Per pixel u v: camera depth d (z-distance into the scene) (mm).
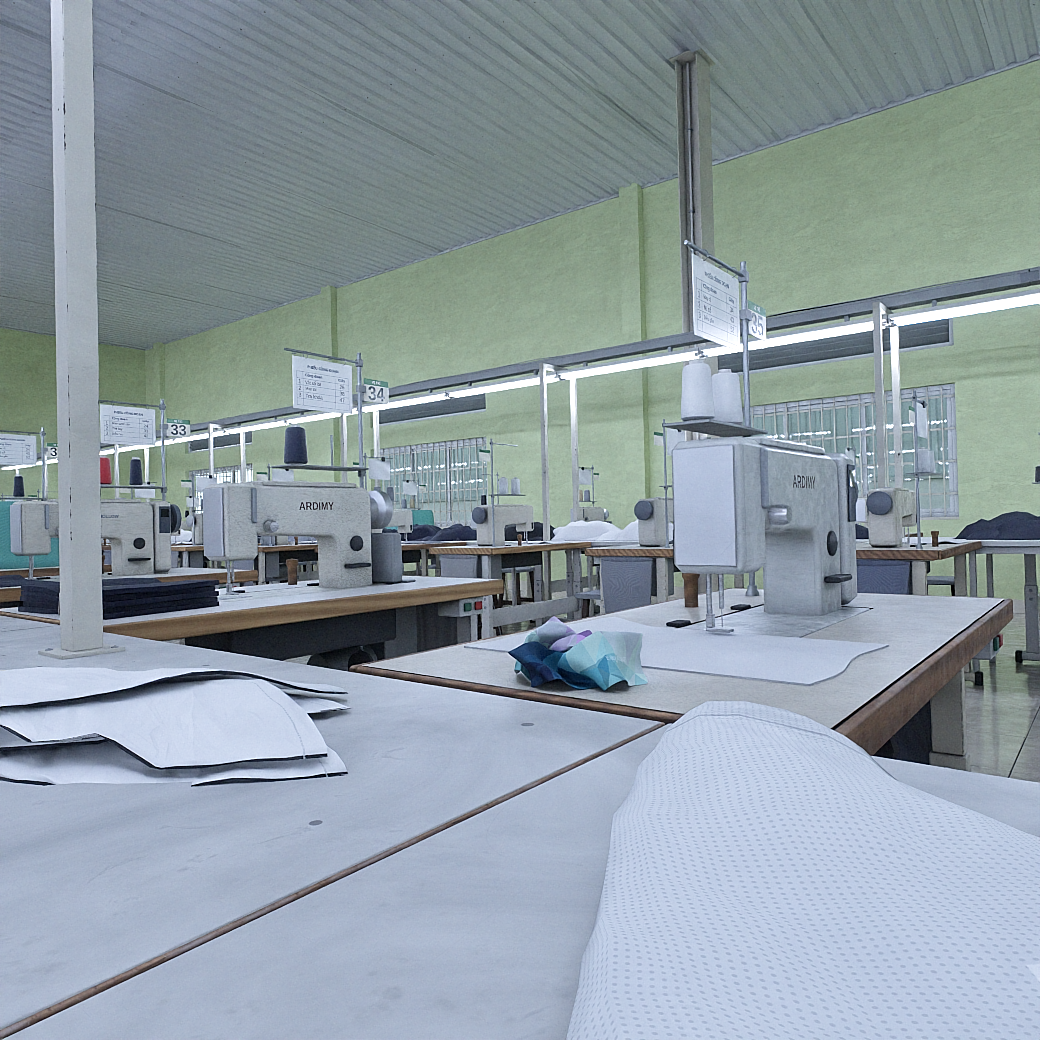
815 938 251
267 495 1841
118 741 529
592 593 4782
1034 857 299
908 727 1530
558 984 274
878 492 3500
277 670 883
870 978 235
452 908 330
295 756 518
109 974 287
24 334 14753
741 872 289
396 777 501
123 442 2985
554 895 339
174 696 602
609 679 726
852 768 373
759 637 1023
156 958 299
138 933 315
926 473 3372
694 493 1028
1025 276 4172
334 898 341
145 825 430
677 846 300
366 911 329
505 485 4944
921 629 1073
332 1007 264
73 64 1040
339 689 722
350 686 786
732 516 995
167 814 446
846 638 1012
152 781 504
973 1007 222
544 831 409
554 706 681
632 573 4065
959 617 1184
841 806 318
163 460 3102
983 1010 220
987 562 4587
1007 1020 217
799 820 310
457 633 2210
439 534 6770
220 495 1757
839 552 1326
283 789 483
